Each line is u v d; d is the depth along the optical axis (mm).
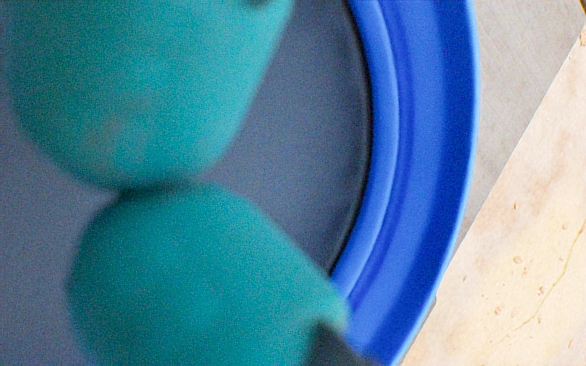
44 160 93
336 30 127
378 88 134
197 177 112
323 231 143
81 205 99
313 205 137
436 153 135
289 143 126
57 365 107
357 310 144
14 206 92
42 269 98
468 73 118
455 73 122
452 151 130
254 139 119
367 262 148
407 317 134
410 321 133
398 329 134
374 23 124
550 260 1986
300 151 129
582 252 2147
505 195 1654
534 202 1781
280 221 131
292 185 130
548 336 2183
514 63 180
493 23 167
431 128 134
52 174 94
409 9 121
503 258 1762
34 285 98
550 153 1751
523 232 1794
